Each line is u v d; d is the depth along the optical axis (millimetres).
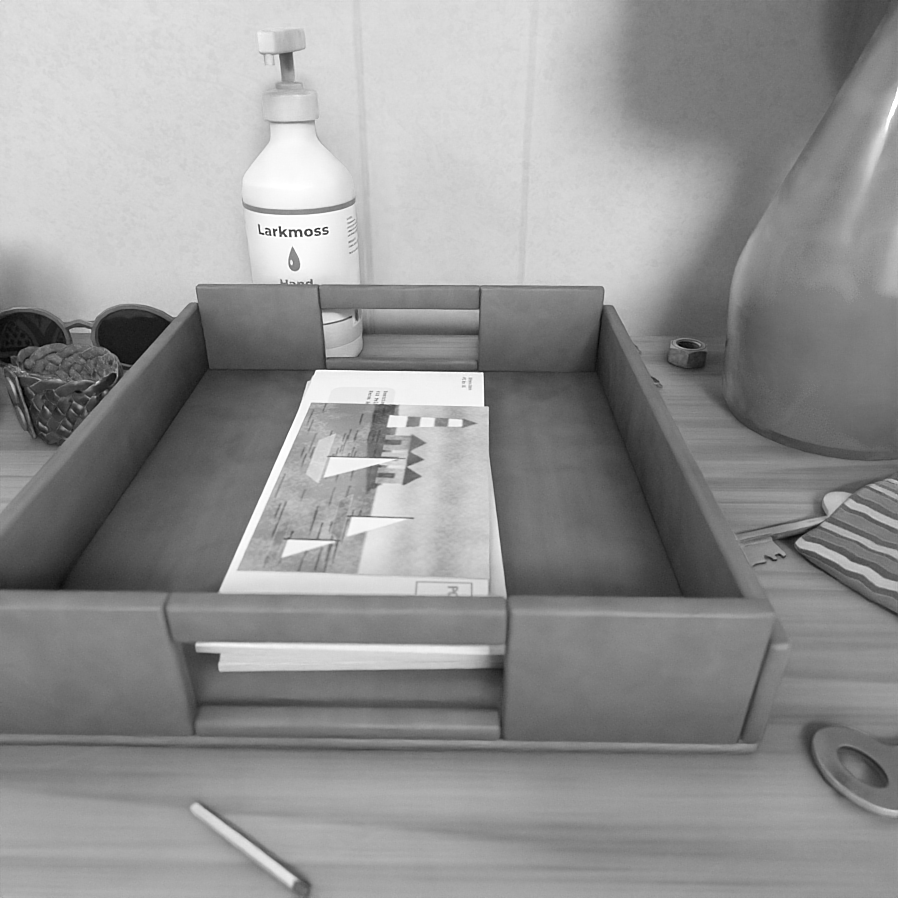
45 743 251
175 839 224
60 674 234
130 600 222
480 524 334
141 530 346
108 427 354
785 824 229
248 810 233
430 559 313
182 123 521
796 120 514
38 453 418
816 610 309
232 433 425
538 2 481
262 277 482
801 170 389
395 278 575
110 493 357
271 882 213
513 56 497
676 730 242
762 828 227
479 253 564
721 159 528
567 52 495
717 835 226
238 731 246
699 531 287
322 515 340
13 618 222
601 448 411
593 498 369
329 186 456
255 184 454
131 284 581
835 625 302
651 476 356
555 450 409
